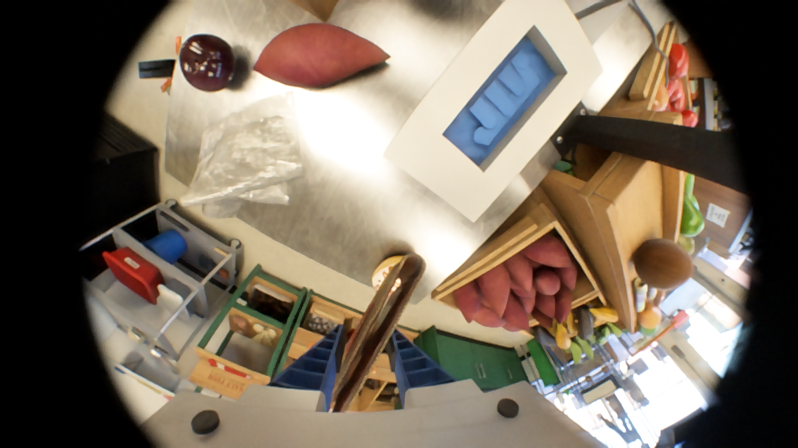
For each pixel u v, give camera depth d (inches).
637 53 5.49
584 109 7.56
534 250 11.14
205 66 3.83
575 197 8.79
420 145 6.21
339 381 3.00
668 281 7.39
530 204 11.91
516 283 13.43
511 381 75.09
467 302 14.02
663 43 4.88
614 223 6.62
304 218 10.05
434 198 10.18
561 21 3.81
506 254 11.85
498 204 10.69
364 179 9.26
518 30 4.15
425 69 6.76
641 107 6.40
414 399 1.99
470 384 2.29
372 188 9.56
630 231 8.84
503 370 78.64
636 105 6.70
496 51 4.58
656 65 5.42
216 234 43.73
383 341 3.52
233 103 6.22
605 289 20.95
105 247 18.62
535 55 5.06
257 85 6.07
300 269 53.54
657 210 8.16
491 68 4.90
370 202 9.97
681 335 45.00
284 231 10.35
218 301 40.92
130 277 22.78
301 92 6.67
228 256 39.25
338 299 62.04
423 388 2.21
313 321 61.15
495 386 65.69
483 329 82.86
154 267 24.96
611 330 23.01
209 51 3.62
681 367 38.51
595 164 11.98
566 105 5.52
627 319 18.77
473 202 7.57
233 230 43.86
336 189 9.38
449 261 12.72
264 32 4.86
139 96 18.98
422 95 7.38
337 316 59.38
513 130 6.48
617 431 36.54
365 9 5.11
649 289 13.63
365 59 5.52
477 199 7.51
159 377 21.88
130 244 21.30
